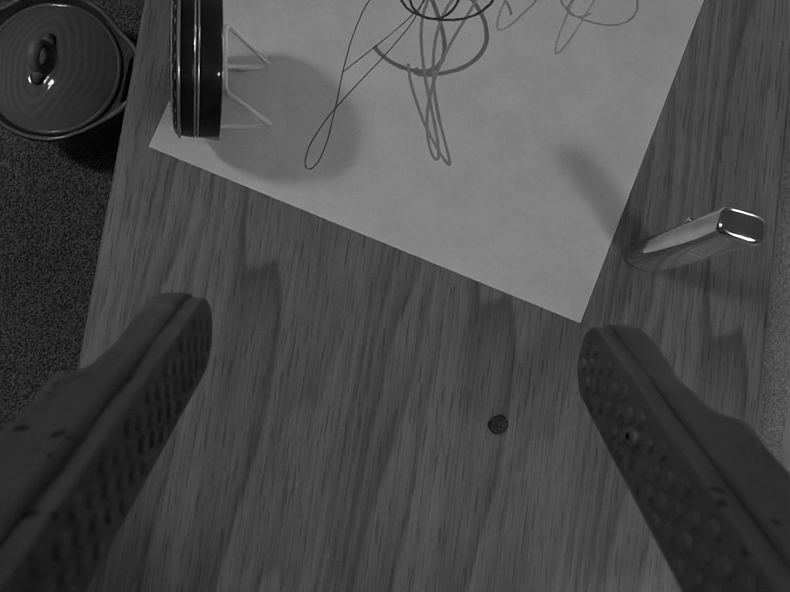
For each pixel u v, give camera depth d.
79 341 1.114
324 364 0.389
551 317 0.395
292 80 0.401
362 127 0.400
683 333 0.396
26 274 1.120
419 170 0.399
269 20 0.403
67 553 0.073
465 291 0.394
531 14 0.409
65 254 1.125
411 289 0.394
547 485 0.387
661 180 0.403
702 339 0.396
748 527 0.077
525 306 0.395
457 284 0.395
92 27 1.027
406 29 0.406
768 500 0.080
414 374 0.390
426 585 0.380
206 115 0.337
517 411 0.390
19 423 0.084
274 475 0.383
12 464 0.076
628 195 0.402
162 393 0.103
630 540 0.386
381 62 0.403
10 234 1.125
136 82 0.398
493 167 0.400
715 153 0.406
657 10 0.411
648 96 0.407
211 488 0.381
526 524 0.385
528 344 0.393
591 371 0.128
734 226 0.294
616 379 0.116
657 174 0.404
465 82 0.404
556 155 0.402
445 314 0.393
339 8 0.405
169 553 0.378
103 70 1.020
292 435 0.385
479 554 0.383
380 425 0.387
